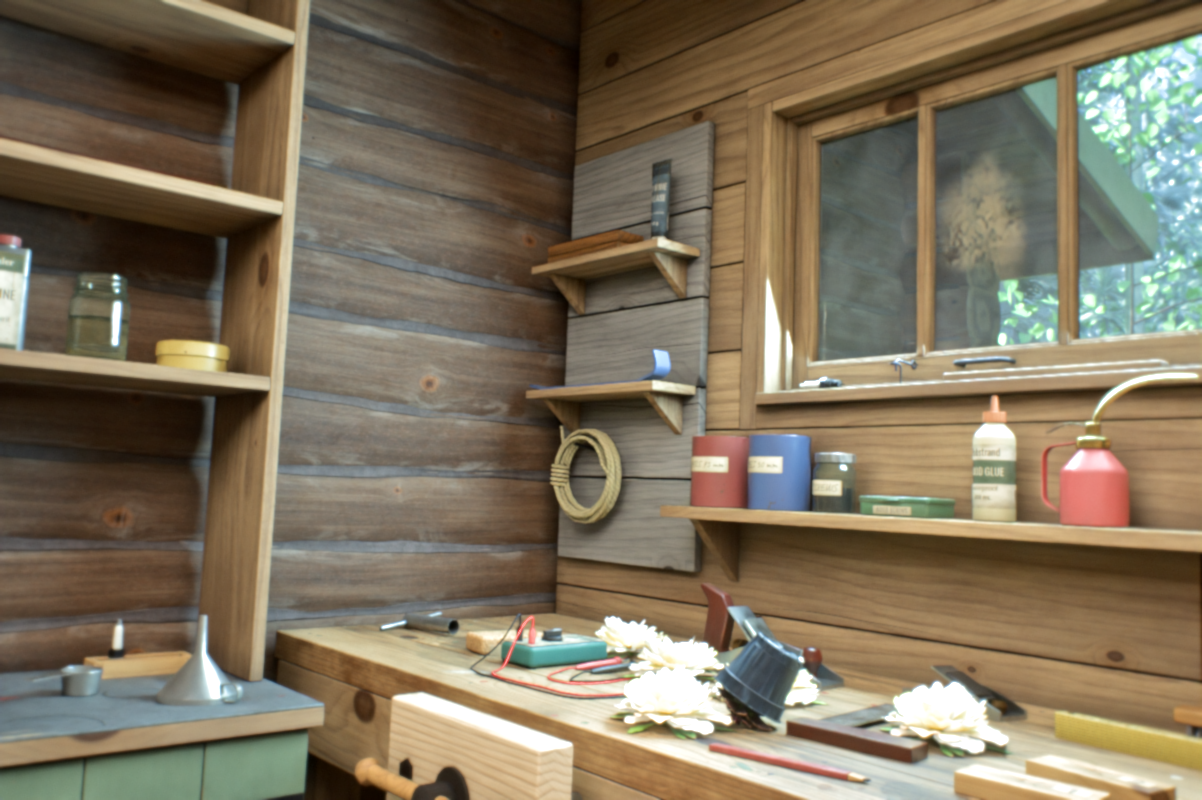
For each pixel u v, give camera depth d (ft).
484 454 6.806
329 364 6.109
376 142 6.380
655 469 6.376
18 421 5.023
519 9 7.183
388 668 4.739
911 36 5.309
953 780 3.163
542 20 7.313
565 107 7.451
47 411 5.106
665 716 3.635
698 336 6.196
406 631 5.872
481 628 6.123
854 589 5.271
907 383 5.292
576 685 4.455
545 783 3.358
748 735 3.650
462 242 6.764
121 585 5.295
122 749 3.941
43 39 5.169
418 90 6.595
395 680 4.682
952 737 3.520
